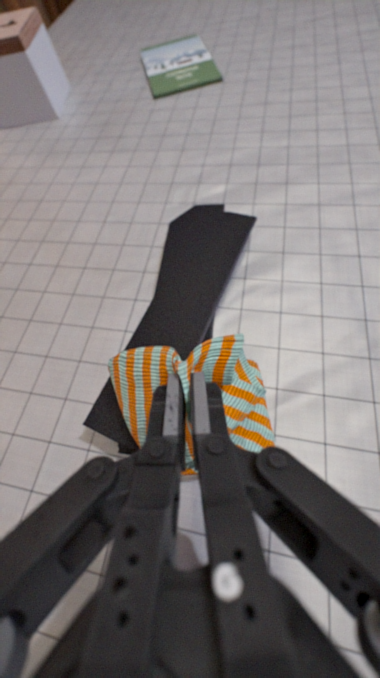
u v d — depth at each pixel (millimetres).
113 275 258
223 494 74
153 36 499
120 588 53
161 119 369
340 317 209
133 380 150
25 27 341
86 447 191
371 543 62
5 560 63
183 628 53
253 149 314
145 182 313
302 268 234
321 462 169
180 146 336
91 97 424
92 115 399
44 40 383
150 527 63
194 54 430
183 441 101
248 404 147
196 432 93
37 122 410
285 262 239
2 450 198
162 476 79
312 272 231
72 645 52
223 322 220
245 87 378
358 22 420
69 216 304
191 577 60
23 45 334
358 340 200
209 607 55
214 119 352
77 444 193
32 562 62
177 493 94
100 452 188
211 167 310
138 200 301
